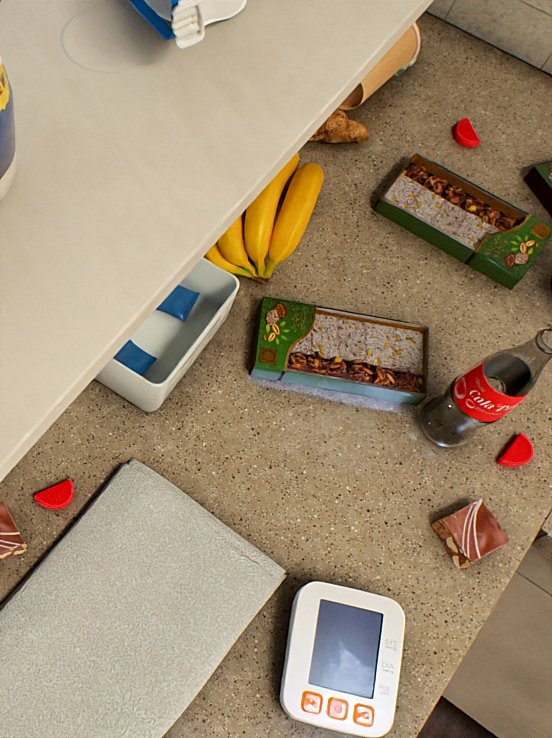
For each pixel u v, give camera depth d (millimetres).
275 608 832
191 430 912
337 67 479
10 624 805
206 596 815
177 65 479
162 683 780
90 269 421
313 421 917
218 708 792
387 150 1077
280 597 836
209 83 474
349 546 859
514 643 1177
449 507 877
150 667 787
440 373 943
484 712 1438
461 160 1071
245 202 448
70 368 397
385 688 770
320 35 490
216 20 460
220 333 963
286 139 457
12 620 807
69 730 765
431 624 826
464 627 825
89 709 772
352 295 985
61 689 780
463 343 959
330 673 778
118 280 418
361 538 862
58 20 494
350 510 875
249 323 969
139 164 449
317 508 875
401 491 884
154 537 841
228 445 905
